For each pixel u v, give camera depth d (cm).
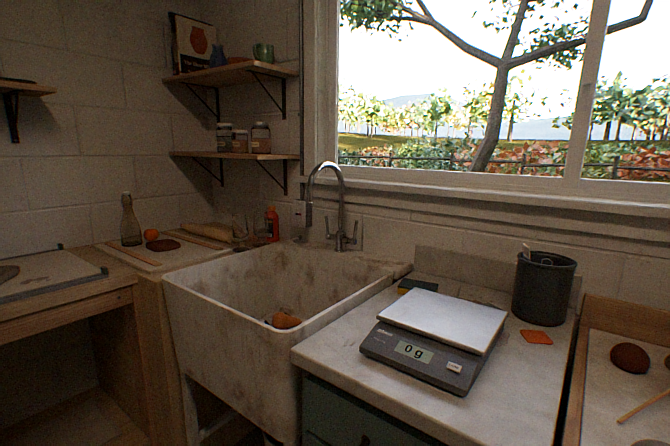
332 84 141.8
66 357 151.8
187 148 181.5
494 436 54.0
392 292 107.0
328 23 138.0
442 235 119.5
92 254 138.5
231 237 154.6
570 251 97.6
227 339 92.4
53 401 150.4
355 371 69.1
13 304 95.1
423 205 120.3
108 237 157.9
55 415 144.9
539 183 103.6
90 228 151.7
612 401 67.7
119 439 133.7
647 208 82.8
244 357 89.2
